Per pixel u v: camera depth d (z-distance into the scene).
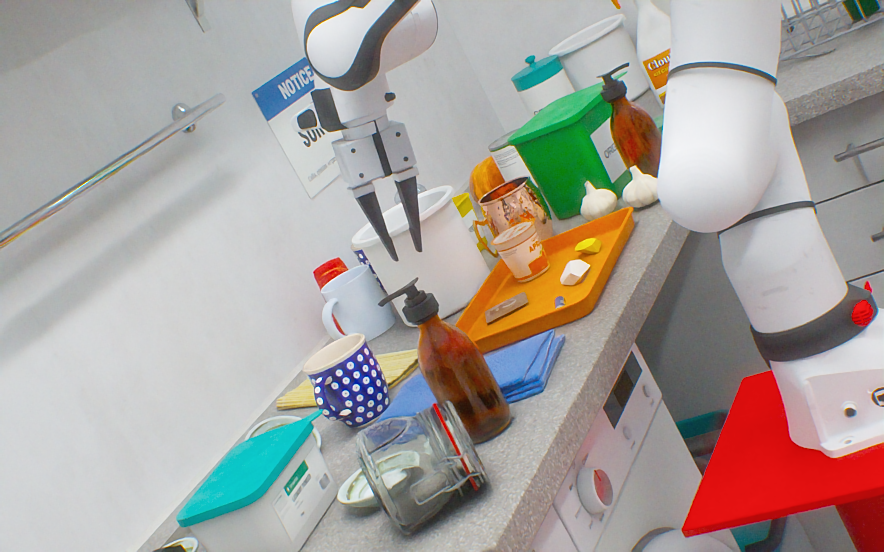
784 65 2.351
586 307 1.675
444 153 2.753
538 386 1.528
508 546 1.255
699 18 1.371
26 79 1.847
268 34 2.365
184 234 2.014
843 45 2.271
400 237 1.942
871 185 2.178
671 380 2.383
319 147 2.380
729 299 2.279
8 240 1.629
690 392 2.379
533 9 2.876
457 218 1.986
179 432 1.874
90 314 1.806
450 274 1.962
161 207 1.991
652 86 2.482
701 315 2.310
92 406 1.758
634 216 1.971
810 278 1.460
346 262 2.340
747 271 1.475
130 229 1.922
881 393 1.466
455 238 1.969
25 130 1.815
